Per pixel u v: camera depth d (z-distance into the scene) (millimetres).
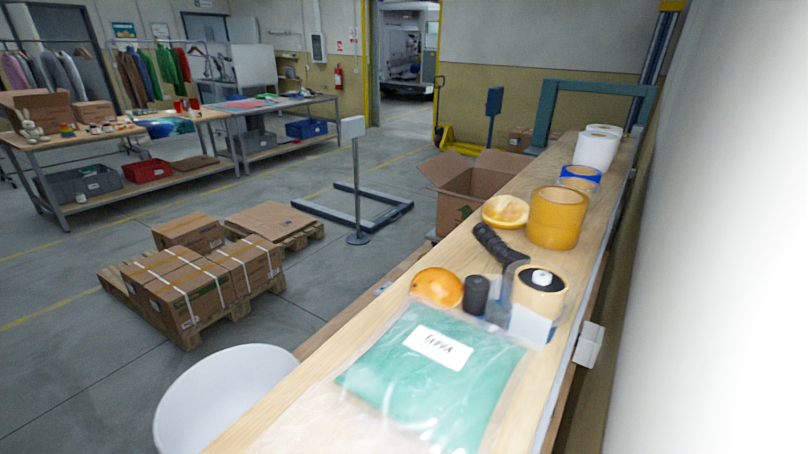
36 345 2341
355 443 368
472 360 403
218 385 938
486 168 1918
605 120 5317
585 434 627
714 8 886
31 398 2012
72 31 7307
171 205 4208
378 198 4428
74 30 7244
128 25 7100
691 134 545
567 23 5112
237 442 367
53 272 3027
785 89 214
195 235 2941
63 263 3144
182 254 2590
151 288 2247
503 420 394
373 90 7557
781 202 169
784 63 231
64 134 3436
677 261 349
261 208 3708
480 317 532
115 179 3962
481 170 1933
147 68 5443
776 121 211
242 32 8455
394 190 4770
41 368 2187
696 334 226
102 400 2009
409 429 383
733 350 168
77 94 4931
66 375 2147
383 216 3930
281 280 2832
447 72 6321
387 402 368
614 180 1067
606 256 1778
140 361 2246
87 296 2770
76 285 2884
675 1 4145
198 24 11124
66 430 1858
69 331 2452
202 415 921
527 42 5473
